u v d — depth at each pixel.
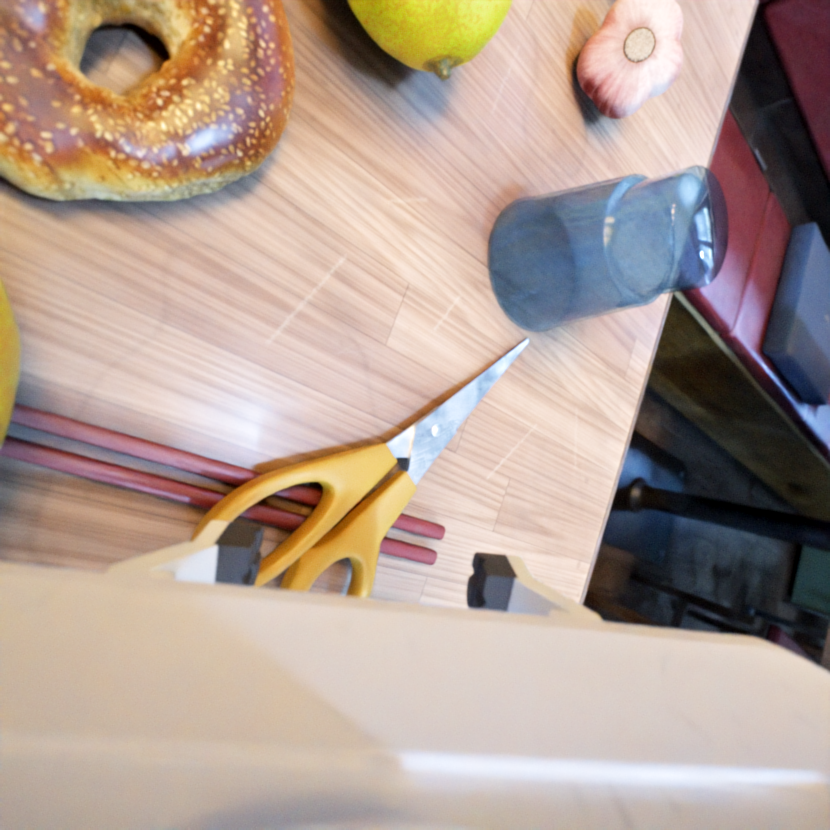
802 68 0.884
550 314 0.286
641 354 0.347
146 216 0.162
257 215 0.183
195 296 0.173
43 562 0.153
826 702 0.093
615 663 0.092
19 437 0.147
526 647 0.092
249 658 0.076
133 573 0.105
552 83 0.271
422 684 0.078
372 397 0.219
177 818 0.054
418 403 0.235
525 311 0.273
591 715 0.078
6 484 0.146
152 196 0.154
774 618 2.219
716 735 0.079
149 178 0.145
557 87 0.273
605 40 0.261
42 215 0.146
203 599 0.088
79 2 0.133
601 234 0.308
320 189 0.197
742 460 1.938
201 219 0.172
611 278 0.318
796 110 0.995
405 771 0.065
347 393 0.212
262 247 0.185
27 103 0.125
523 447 0.281
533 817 0.062
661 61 0.257
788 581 2.635
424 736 0.068
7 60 0.121
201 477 0.179
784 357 1.119
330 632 0.086
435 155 0.228
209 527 0.134
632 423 0.347
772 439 1.599
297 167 0.190
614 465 0.338
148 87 0.141
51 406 0.151
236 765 0.062
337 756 0.064
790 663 0.104
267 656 0.077
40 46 0.126
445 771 0.066
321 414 0.205
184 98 0.143
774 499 2.413
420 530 0.233
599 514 0.332
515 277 0.266
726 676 0.095
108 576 0.090
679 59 0.258
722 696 0.089
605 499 0.335
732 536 2.150
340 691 0.073
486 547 0.270
